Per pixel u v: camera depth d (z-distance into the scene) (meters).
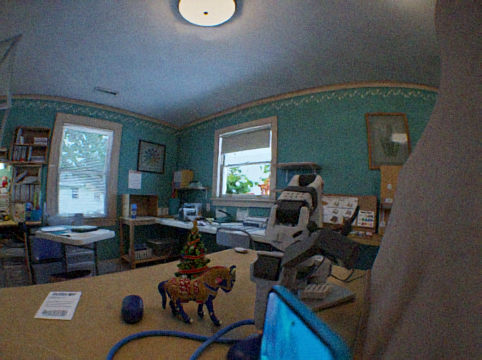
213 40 1.282
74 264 1.886
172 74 1.802
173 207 3.350
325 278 0.400
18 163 1.465
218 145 2.892
